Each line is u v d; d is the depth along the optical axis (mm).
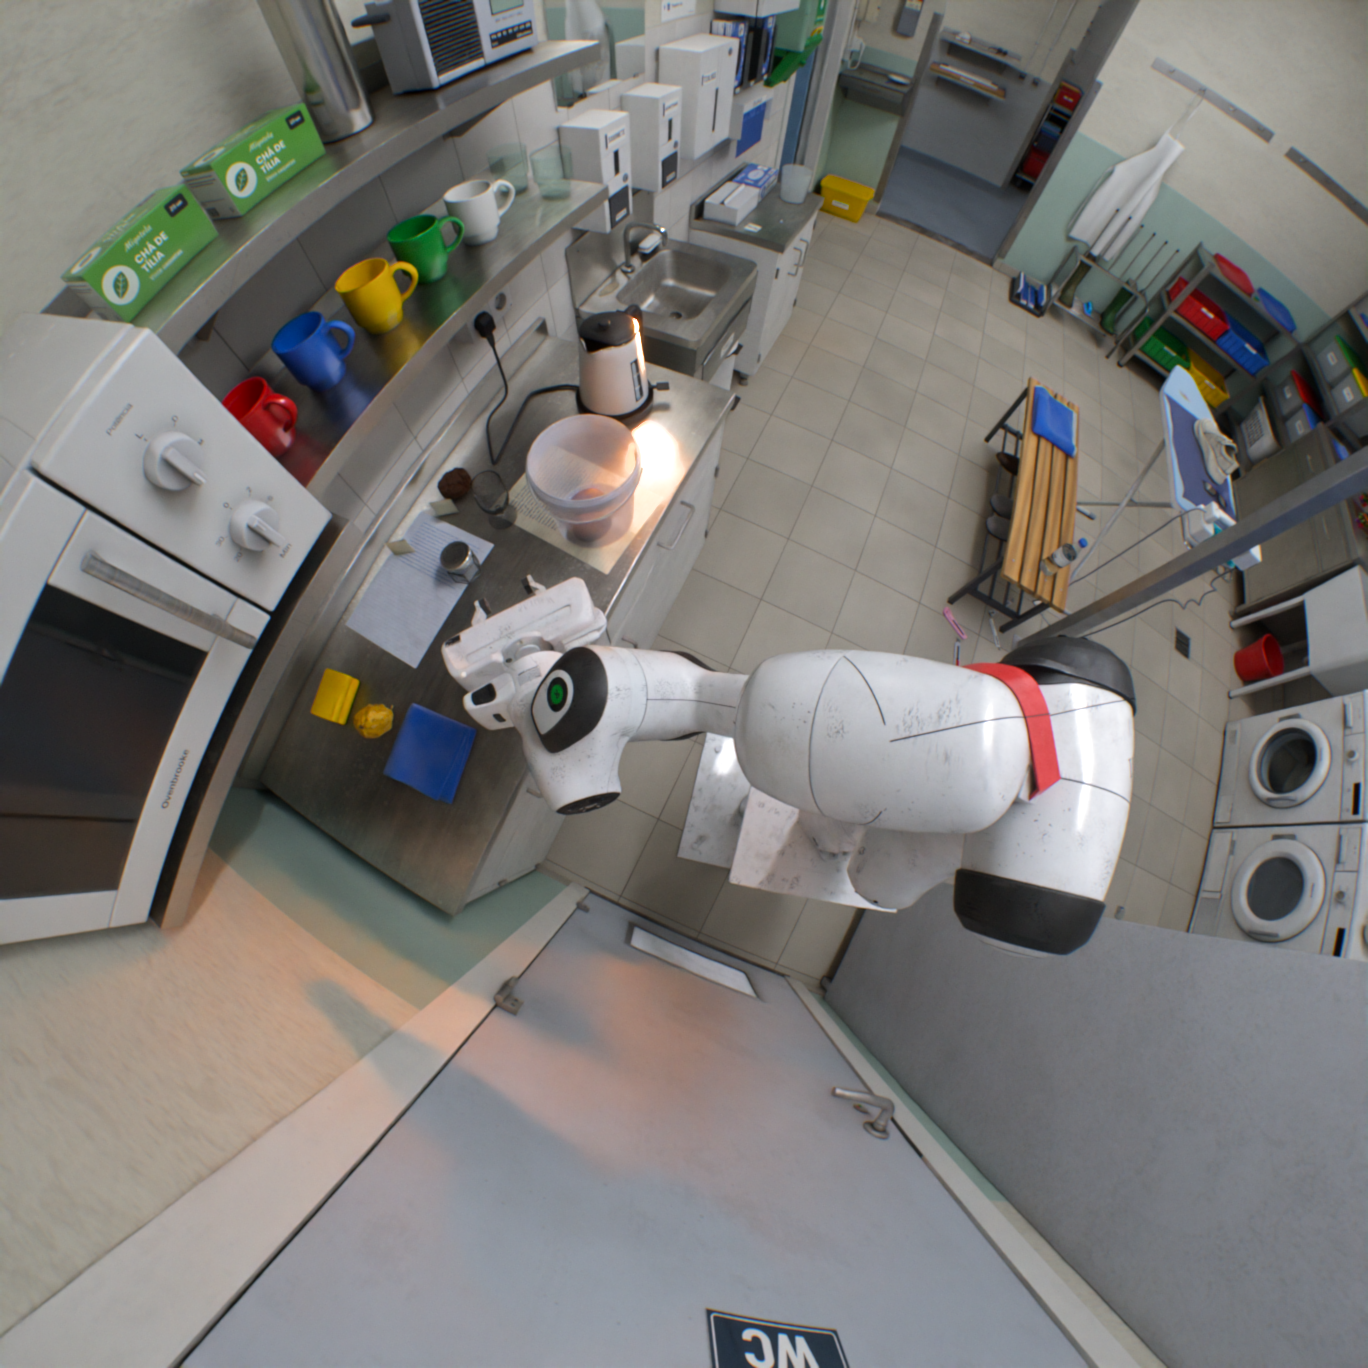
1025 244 2339
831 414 2180
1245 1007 337
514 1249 252
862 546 2019
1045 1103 546
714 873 1718
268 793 914
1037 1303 259
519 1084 492
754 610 1938
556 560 991
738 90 995
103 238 207
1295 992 285
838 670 289
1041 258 2364
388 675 929
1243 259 1470
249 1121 238
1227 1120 278
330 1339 121
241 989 372
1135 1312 215
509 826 1015
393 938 687
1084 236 2035
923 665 269
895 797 254
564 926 1193
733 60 812
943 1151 615
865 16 1328
